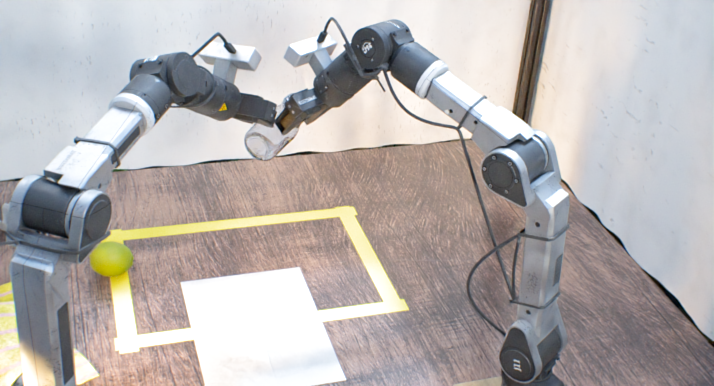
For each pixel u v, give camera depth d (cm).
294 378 144.0
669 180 166.2
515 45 206.1
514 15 202.2
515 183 119.6
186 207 182.3
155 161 194.2
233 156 199.5
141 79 116.6
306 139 203.5
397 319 158.1
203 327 152.4
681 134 161.6
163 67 118.6
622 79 178.1
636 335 159.4
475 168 204.2
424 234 180.7
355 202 188.6
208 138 195.6
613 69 179.5
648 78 169.9
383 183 195.8
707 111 155.5
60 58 176.0
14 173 185.8
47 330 104.4
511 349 130.7
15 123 180.7
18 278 102.1
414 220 184.6
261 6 183.5
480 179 200.3
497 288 167.7
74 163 105.5
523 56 206.9
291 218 181.8
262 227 178.4
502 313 161.7
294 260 170.2
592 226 187.8
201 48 126.8
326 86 134.7
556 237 122.6
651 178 171.1
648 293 170.0
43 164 186.8
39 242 102.7
